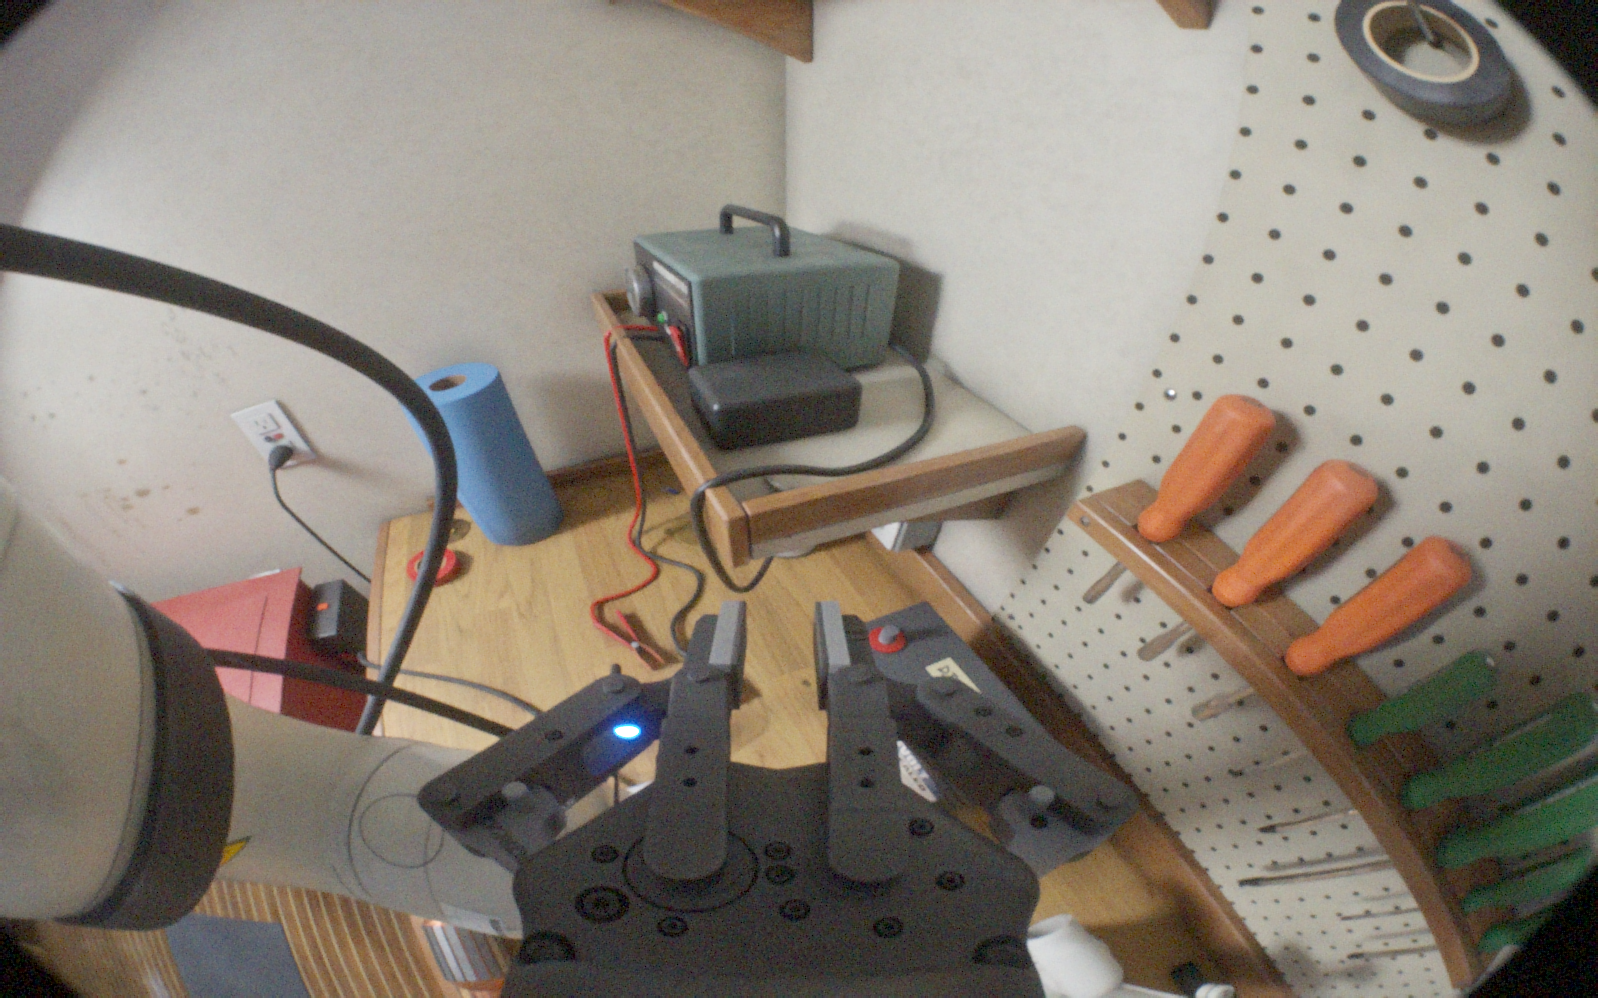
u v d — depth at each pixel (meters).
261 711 0.105
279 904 0.611
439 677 0.475
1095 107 0.188
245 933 0.473
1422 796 0.077
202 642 0.472
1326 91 0.075
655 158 0.454
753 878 0.063
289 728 0.112
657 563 0.624
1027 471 0.319
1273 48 0.077
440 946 0.210
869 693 0.112
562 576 0.605
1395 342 0.112
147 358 0.358
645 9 0.306
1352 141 0.082
